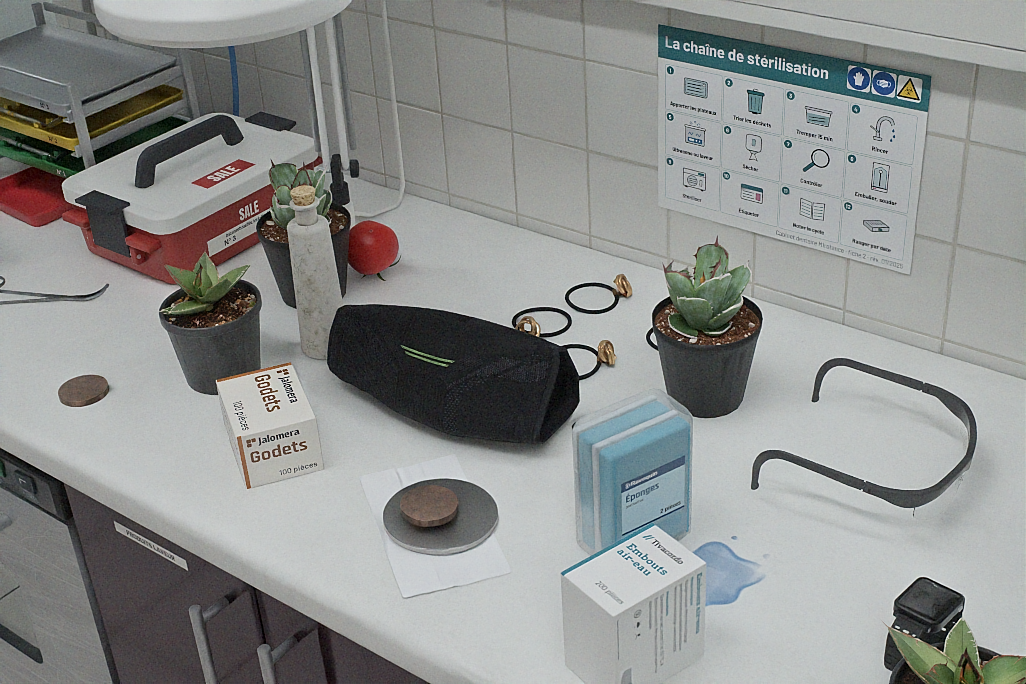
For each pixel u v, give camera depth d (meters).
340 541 1.228
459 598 1.157
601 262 1.627
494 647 1.106
